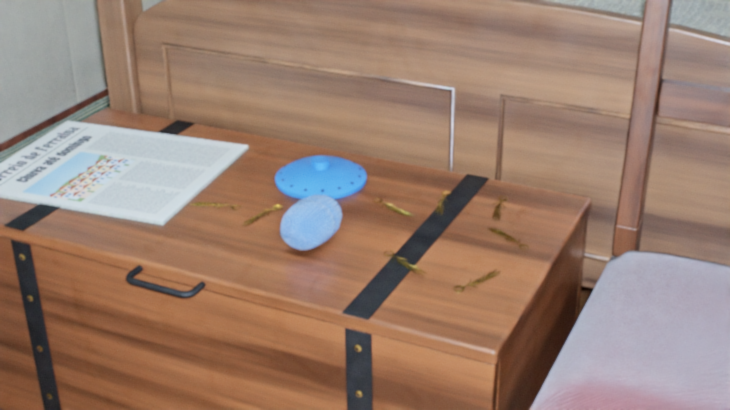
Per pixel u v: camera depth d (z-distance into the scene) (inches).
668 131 57.26
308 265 52.80
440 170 62.84
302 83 66.74
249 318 52.10
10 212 58.55
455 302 49.47
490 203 58.79
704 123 56.16
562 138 60.29
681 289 50.61
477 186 60.65
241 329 52.68
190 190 60.36
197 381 55.88
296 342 51.35
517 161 62.23
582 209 58.03
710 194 57.71
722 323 48.22
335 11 63.41
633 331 47.34
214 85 69.97
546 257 53.21
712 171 57.10
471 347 46.30
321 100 66.64
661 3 51.68
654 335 47.02
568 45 57.73
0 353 62.90
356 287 50.82
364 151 66.84
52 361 60.89
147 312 55.31
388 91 64.15
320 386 51.91
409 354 48.44
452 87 61.93
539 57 58.80
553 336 57.32
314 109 67.18
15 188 60.91
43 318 59.46
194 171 62.71
